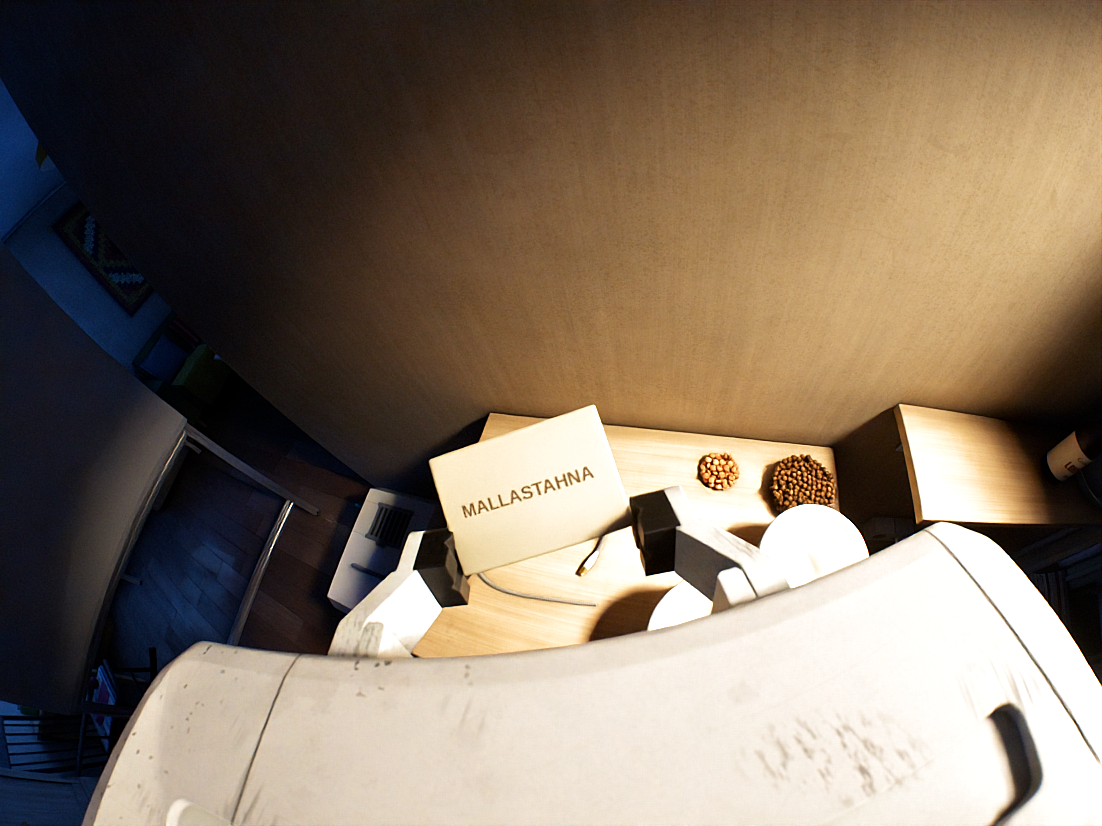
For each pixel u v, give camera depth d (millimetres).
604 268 387
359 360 679
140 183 329
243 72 210
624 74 212
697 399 536
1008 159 124
